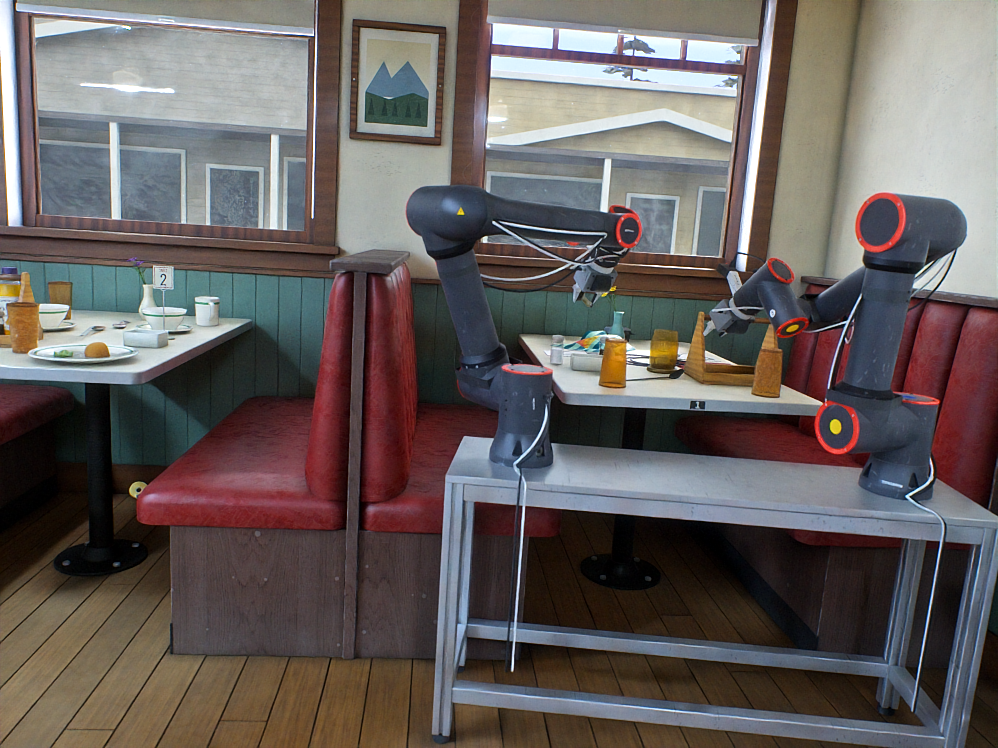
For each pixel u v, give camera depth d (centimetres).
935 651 218.7
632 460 182.4
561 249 321.2
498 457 172.3
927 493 165.8
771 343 228.0
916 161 262.1
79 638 206.8
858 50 302.5
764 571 250.1
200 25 291.8
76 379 187.3
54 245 295.3
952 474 213.3
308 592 201.7
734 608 248.3
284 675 195.9
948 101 247.0
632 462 180.7
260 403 289.9
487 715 184.9
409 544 201.3
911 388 234.8
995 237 223.2
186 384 309.5
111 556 252.2
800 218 316.0
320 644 204.5
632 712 168.7
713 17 305.7
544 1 300.0
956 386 215.7
